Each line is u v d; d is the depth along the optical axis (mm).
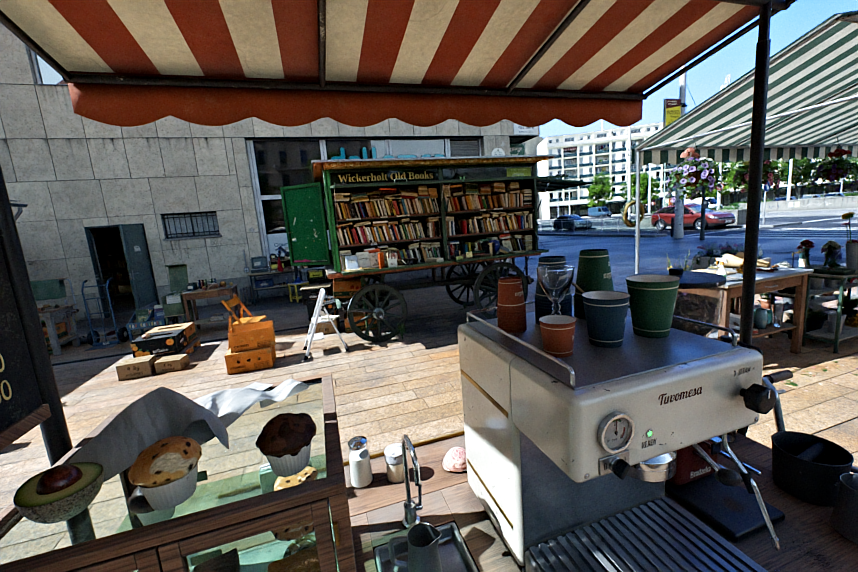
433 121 1183
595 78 1256
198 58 903
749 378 595
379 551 823
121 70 914
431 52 996
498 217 5572
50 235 8218
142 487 446
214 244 9230
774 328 3739
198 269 9192
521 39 998
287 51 923
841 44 2689
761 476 950
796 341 3782
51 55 836
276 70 992
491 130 11099
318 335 5043
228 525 431
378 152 10500
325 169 4716
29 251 8142
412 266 4849
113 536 406
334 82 1076
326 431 585
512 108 1260
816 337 3881
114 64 889
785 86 3126
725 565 645
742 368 586
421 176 5076
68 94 8005
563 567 709
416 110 1158
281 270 8818
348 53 962
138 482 423
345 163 4541
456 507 927
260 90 1022
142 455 439
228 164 9125
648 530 727
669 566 652
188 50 871
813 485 843
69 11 725
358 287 5654
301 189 5945
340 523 469
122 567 398
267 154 9641
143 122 953
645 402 530
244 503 441
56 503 408
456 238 5697
